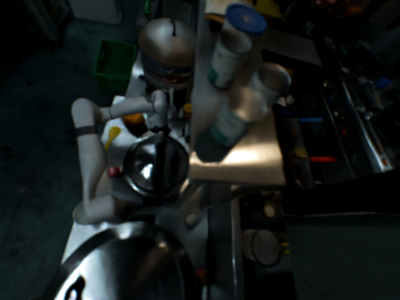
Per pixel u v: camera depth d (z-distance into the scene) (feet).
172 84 4.219
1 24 6.297
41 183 5.014
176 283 1.722
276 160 1.266
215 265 2.652
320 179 7.702
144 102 2.382
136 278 1.652
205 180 1.071
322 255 1.083
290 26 11.709
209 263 2.971
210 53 1.593
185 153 2.897
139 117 3.456
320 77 7.931
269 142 1.322
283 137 4.206
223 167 1.132
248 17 1.411
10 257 4.221
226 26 1.381
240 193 1.606
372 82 7.385
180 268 1.791
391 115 5.707
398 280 0.731
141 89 4.854
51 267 4.330
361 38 8.090
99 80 6.447
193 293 1.773
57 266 4.365
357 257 0.891
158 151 2.391
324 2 9.371
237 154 1.203
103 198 2.061
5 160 5.028
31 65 6.488
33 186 4.936
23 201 4.737
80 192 5.166
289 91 9.823
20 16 6.040
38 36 6.680
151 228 1.919
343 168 6.331
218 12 1.682
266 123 1.399
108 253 1.685
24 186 4.883
